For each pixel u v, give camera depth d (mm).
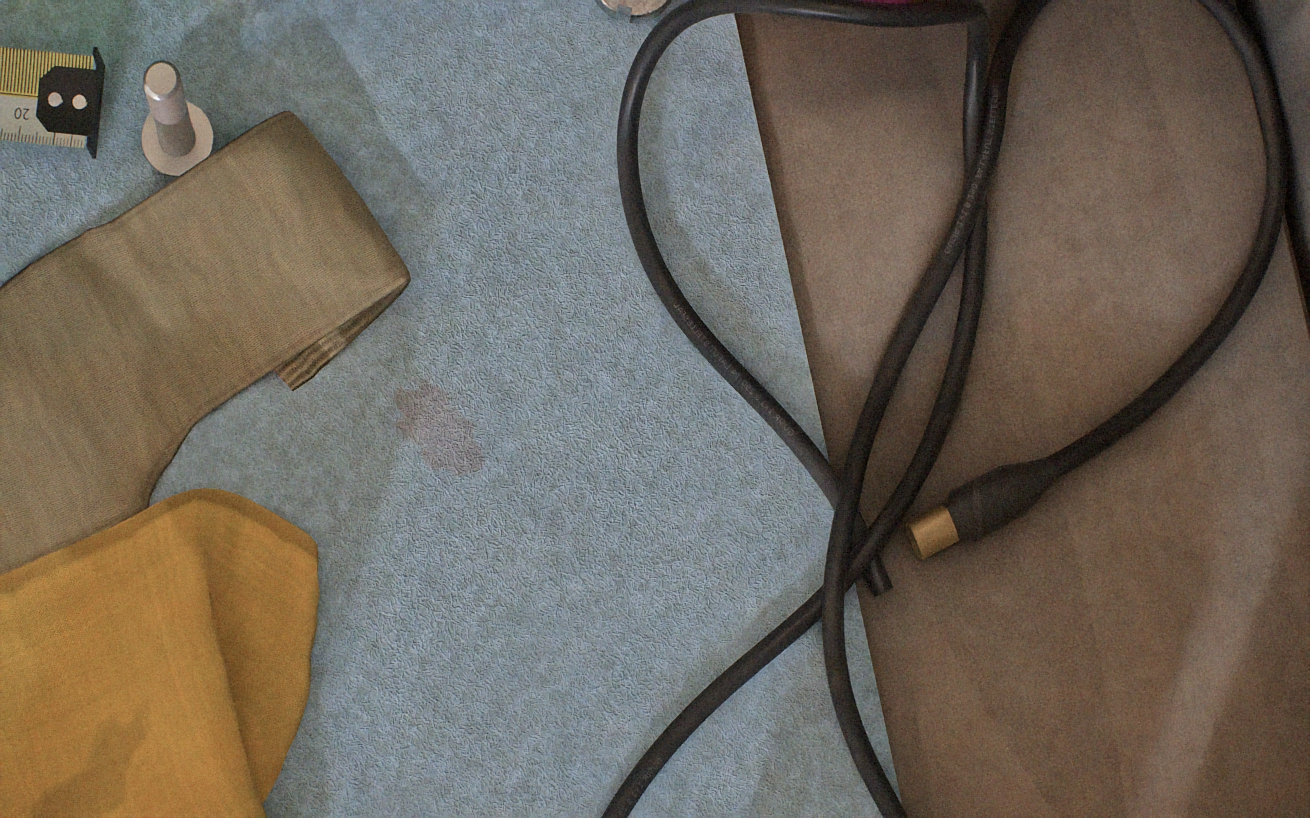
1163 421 903
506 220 891
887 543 891
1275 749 892
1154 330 906
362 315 881
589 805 869
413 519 876
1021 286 905
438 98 894
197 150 876
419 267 887
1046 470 887
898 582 889
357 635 870
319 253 874
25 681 857
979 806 882
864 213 904
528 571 877
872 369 898
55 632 859
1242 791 889
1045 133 912
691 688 876
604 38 901
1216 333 901
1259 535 900
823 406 895
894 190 906
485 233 890
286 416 877
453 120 894
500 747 869
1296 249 927
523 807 868
